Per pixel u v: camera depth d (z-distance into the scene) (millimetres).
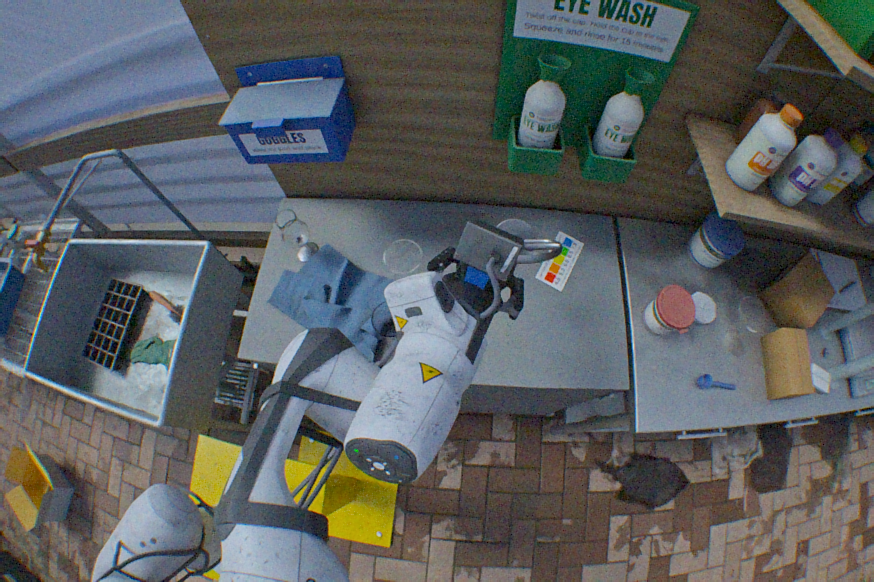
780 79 450
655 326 761
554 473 1428
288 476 708
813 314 675
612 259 872
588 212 940
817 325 771
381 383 330
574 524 1334
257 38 528
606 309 822
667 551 1240
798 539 1143
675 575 1189
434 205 946
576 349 788
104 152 768
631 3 413
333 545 1326
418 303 376
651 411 723
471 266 418
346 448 308
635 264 865
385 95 656
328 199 966
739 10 371
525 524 1348
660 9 408
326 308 803
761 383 724
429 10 487
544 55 502
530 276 860
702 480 1355
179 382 873
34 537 1176
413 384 322
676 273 852
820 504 1195
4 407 1500
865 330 711
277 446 281
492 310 392
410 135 753
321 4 476
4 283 853
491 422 1531
